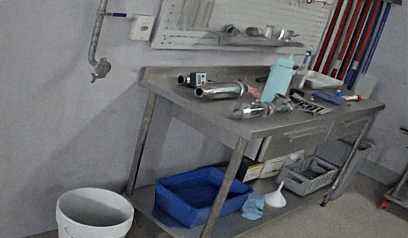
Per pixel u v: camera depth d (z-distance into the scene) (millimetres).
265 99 1690
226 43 1875
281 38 2084
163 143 2058
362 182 3116
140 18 1507
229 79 2012
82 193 1672
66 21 1349
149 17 1533
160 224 1815
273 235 2187
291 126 1546
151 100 1748
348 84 3197
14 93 1353
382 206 2712
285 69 1626
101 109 1674
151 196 2011
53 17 1305
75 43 1424
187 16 1681
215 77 1991
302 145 1743
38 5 1241
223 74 2060
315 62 2690
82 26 1405
